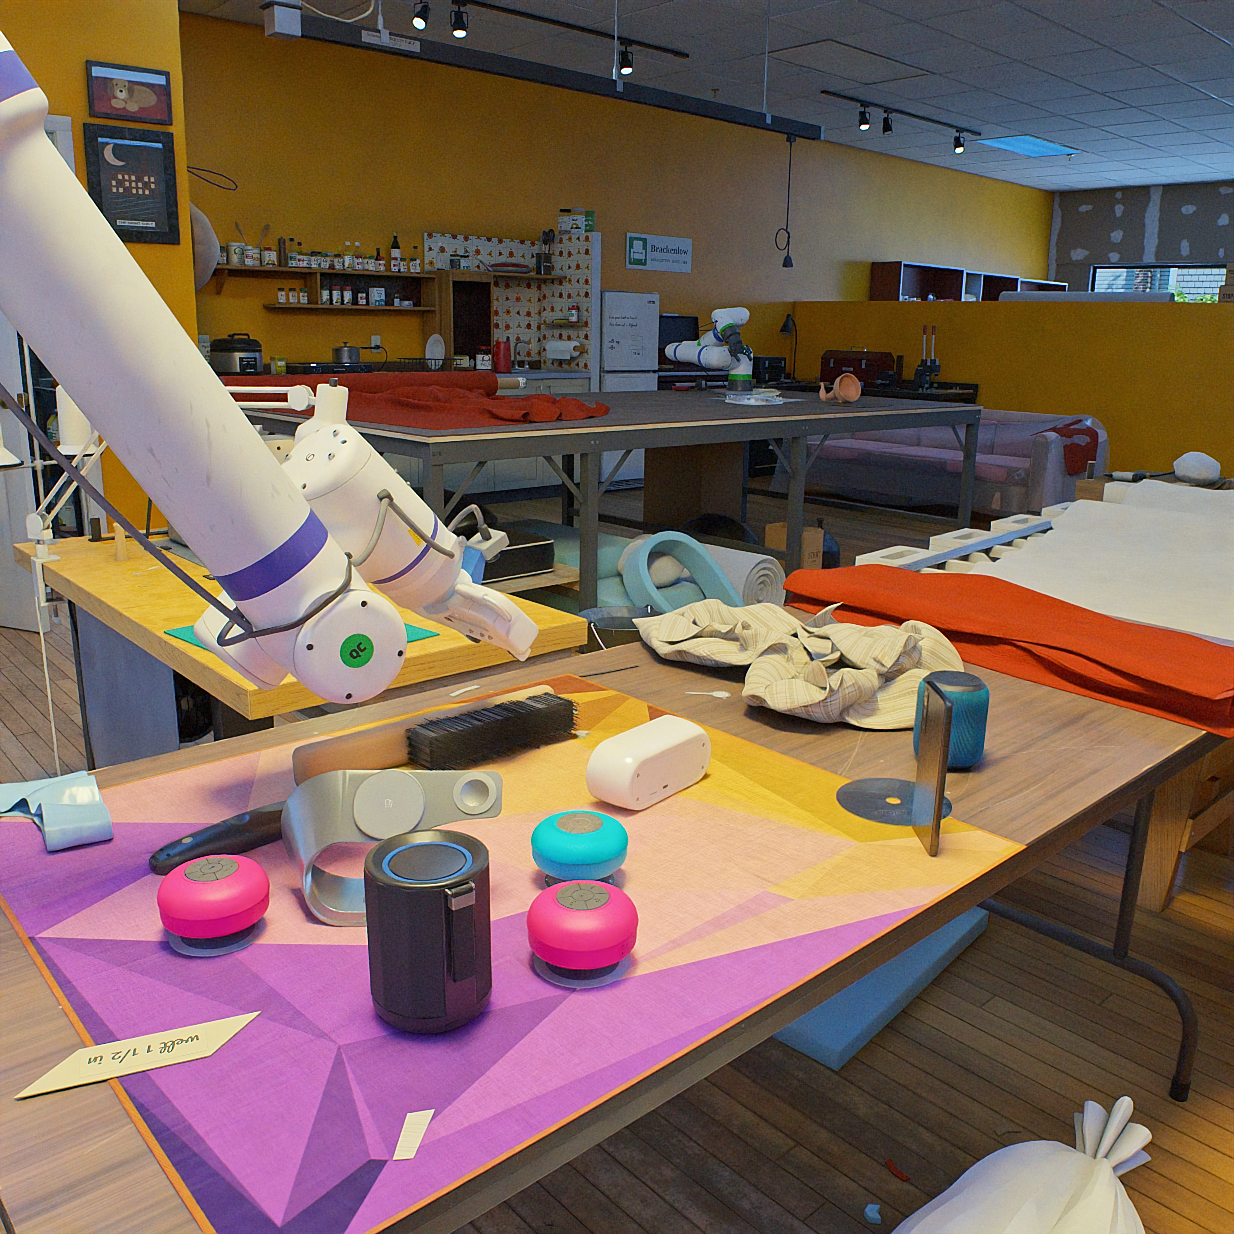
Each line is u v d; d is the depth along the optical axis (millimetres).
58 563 2054
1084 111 8334
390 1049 720
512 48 6939
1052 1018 1956
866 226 10656
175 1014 750
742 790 1147
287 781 1146
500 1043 730
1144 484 3529
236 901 819
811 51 6853
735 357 5970
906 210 11043
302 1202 588
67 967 800
